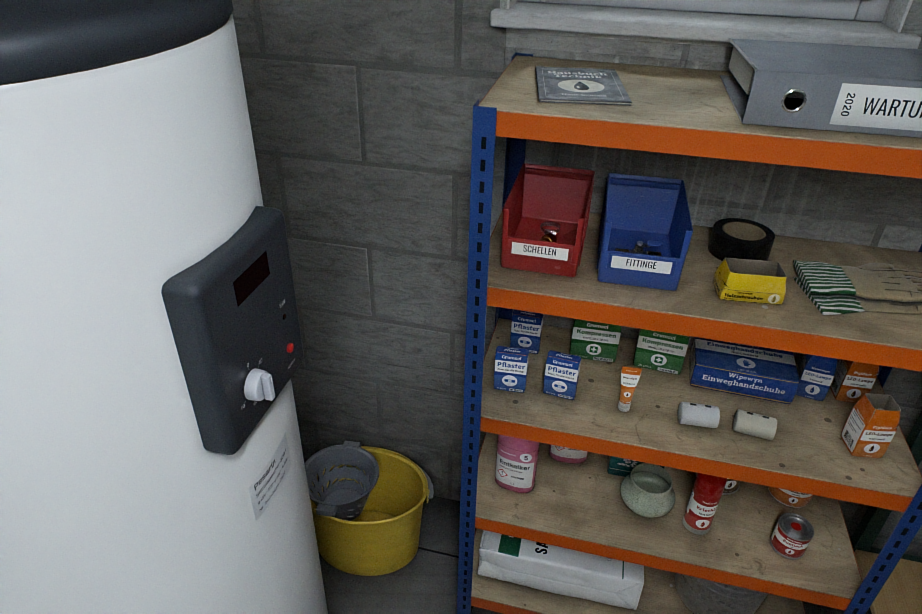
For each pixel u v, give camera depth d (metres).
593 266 1.270
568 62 1.286
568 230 1.387
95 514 0.708
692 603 1.699
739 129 0.963
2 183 0.516
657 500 1.534
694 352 1.488
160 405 0.703
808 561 1.478
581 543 1.521
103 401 0.653
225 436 0.757
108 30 0.533
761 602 1.645
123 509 0.726
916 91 0.915
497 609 1.746
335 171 1.585
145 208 0.610
